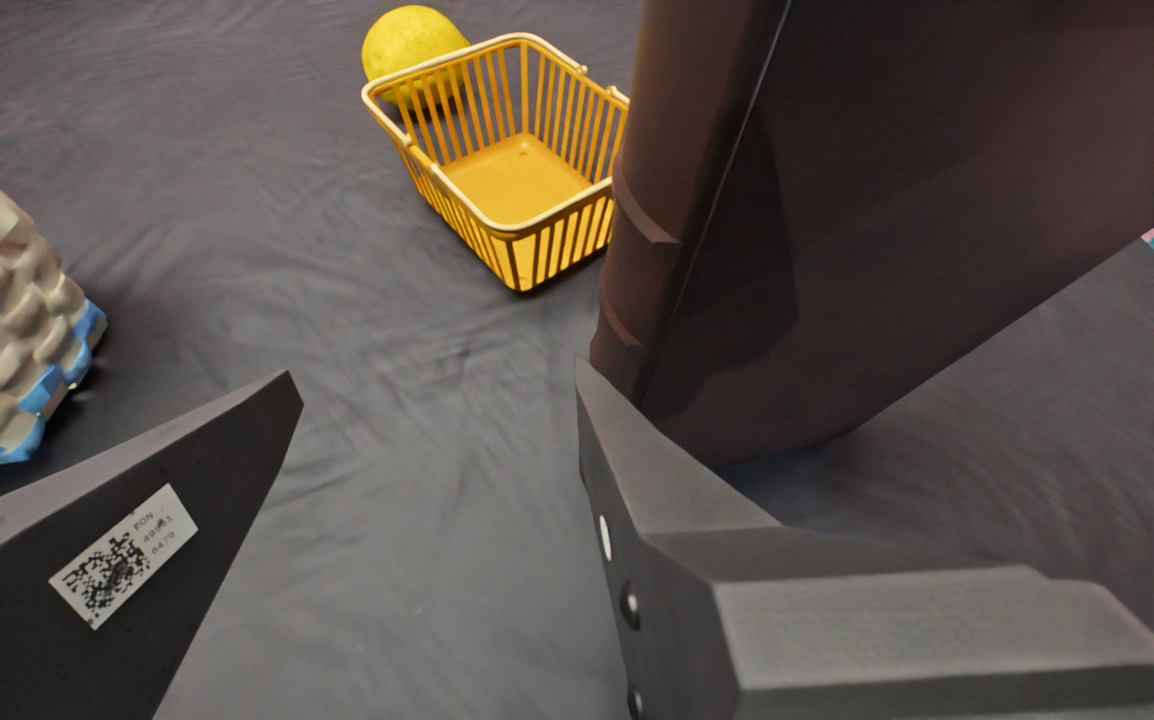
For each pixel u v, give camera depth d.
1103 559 0.250
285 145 0.392
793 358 0.147
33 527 0.058
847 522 0.253
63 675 0.061
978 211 0.102
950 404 0.294
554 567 0.235
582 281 0.331
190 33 0.475
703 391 0.151
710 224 0.081
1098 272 0.361
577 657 0.216
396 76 0.309
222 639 0.213
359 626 0.218
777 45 0.057
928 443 0.280
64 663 0.061
